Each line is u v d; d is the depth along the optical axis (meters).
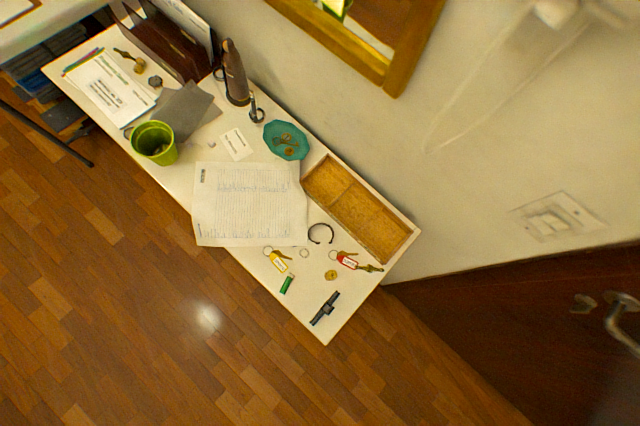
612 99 0.335
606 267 0.483
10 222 1.456
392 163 0.712
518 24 0.343
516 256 0.637
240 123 0.824
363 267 0.746
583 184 0.424
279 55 0.715
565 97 0.363
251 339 1.425
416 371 1.459
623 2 0.257
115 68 0.817
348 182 0.804
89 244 1.464
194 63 0.783
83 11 0.959
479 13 0.362
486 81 0.414
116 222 1.502
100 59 0.820
